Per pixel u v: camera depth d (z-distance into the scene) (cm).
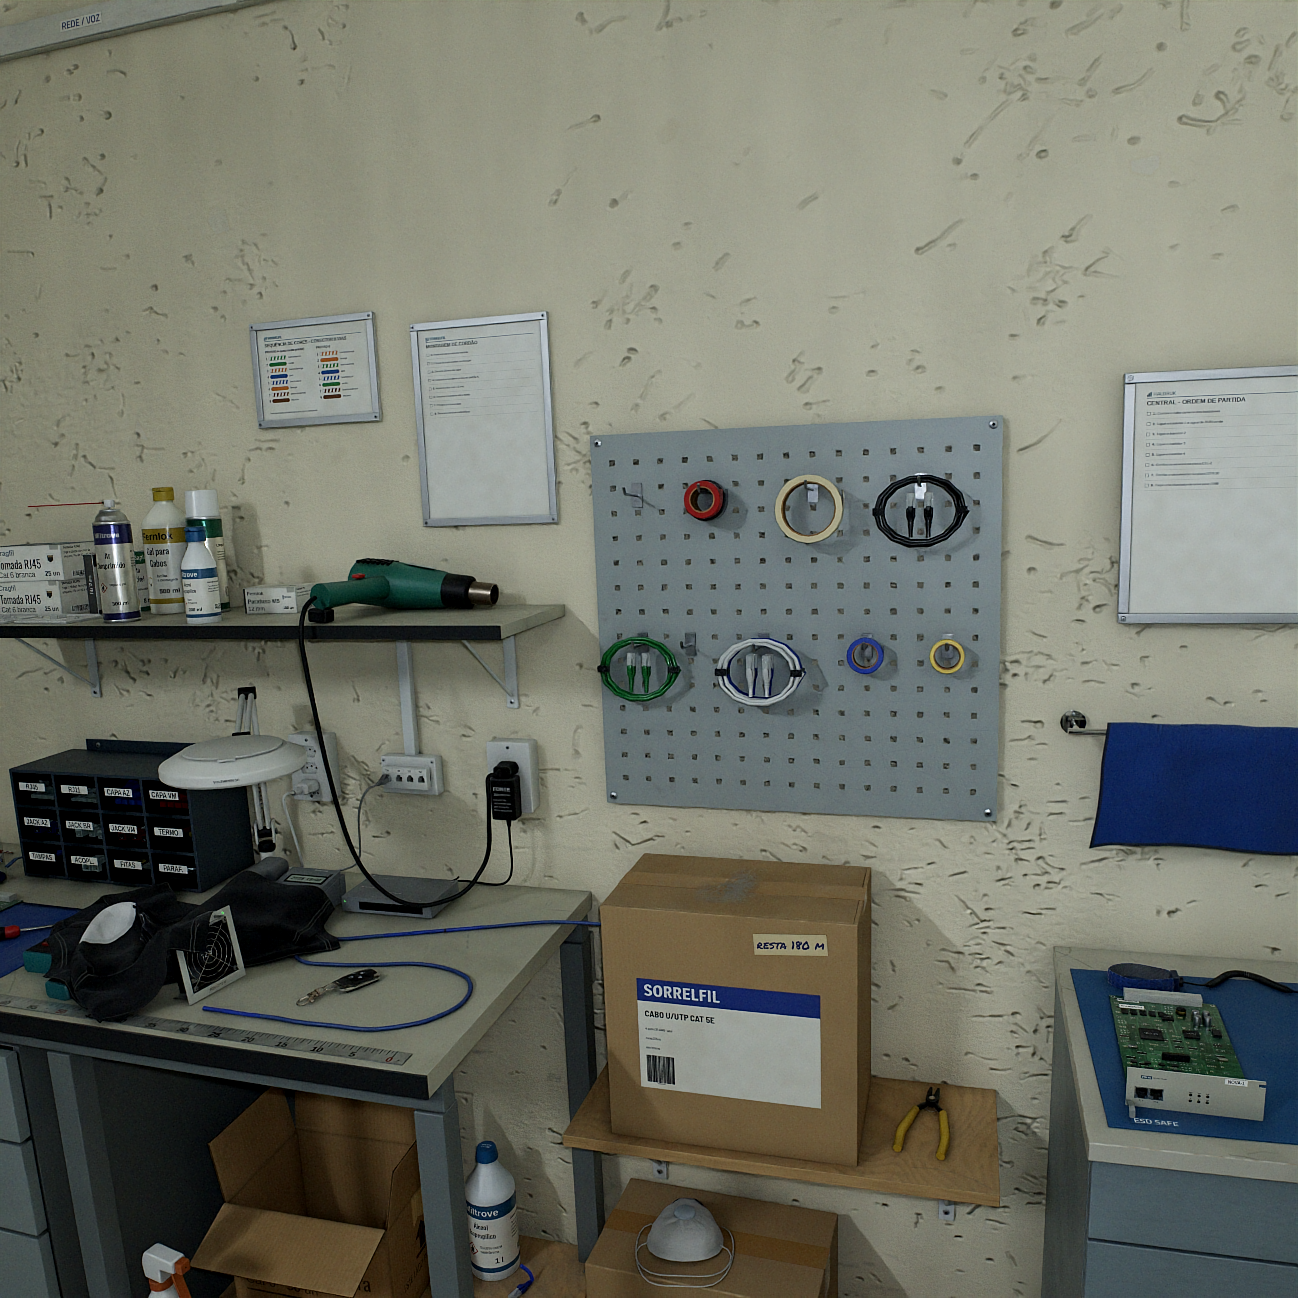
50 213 183.8
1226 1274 108.2
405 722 179.0
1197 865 148.9
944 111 141.3
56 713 202.8
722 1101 149.7
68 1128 144.5
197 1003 141.3
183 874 186.2
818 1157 147.0
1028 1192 164.3
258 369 176.2
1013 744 153.2
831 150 146.2
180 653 191.9
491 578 171.9
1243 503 137.4
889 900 162.5
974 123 140.5
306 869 175.1
